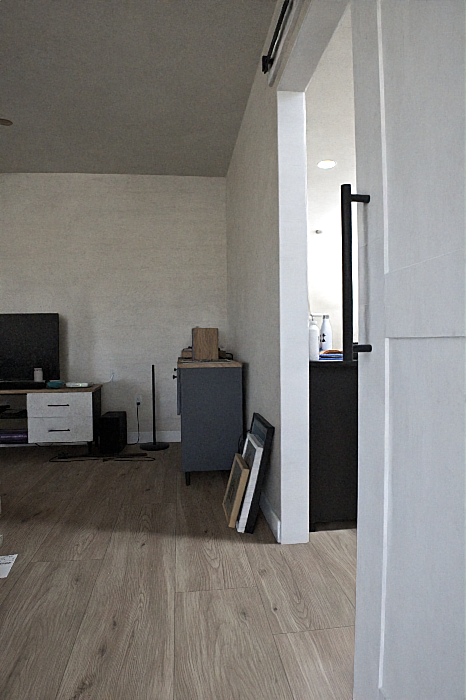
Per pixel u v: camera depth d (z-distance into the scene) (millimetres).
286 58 1720
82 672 1153
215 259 4018
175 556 1836
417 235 702
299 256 1920
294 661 1200
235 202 3365
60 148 3324
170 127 3040
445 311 618
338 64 2323
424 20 651
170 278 3970
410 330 717
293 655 1225
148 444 3802
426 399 684
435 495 658
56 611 1434
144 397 3962
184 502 2473
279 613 1430
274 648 1257
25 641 1274
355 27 895
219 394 2752
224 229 4023
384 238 804
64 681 1117
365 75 858
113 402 3928
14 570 1698
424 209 679
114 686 1105
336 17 1430
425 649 675
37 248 3814
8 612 1418
